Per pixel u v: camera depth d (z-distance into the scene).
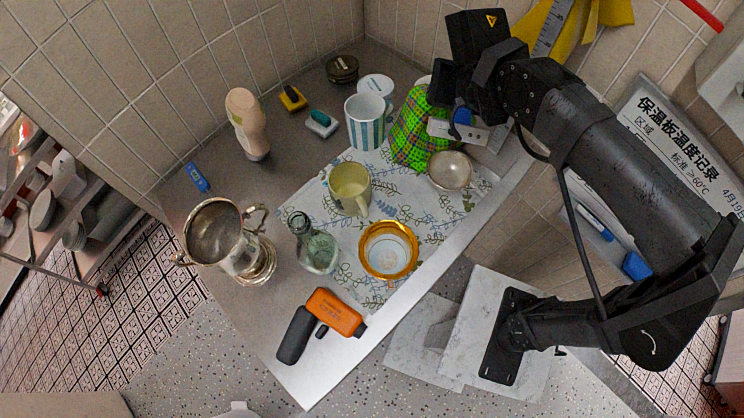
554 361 1.215
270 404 1.112
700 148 0.319
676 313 0.135
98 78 0.320
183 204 0.561
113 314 1.194
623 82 0.384
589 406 1.110
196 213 0.387
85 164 0.385
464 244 0.546
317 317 0.456
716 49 0.189
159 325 1.206
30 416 0.407
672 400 1.064
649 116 0.374
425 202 0.577
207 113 0.588
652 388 1.113
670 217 0.142
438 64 0.382
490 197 0.587
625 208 0.179
